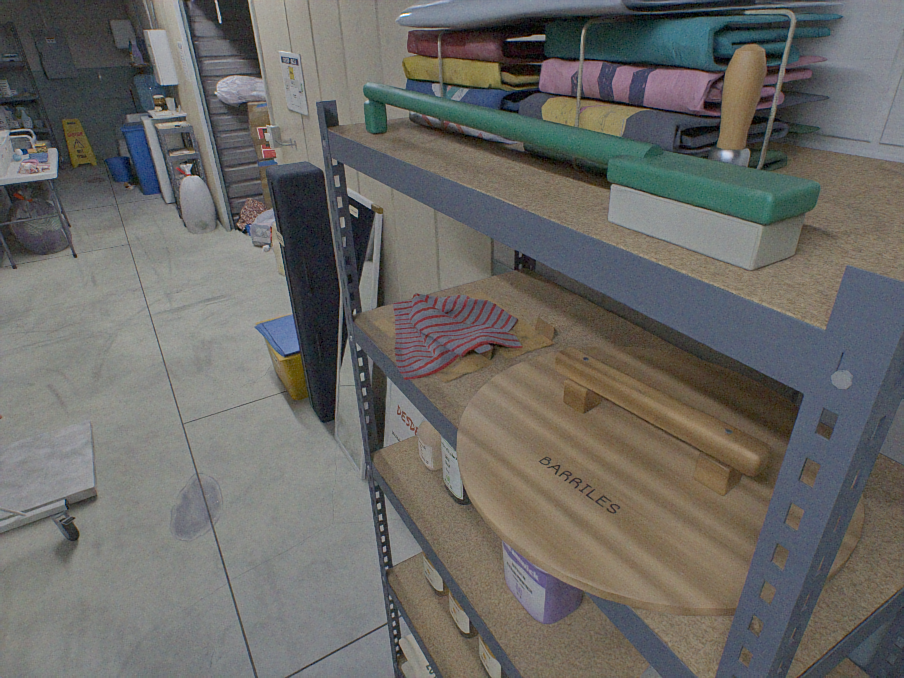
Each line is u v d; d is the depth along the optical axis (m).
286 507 2.417
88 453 2.659
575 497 0.687
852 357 0.323
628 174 0.469
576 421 0.813
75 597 2.074
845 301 0.316
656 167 0.448
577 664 0.896
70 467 2.579
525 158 0.735
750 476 0.646
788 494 0.381
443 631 1.378
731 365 0.960
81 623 1.984
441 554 1.083
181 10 4.724
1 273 4.792
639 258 0.440
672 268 0.419
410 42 0.909
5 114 7.733
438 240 1.775
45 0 7.600
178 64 5.275
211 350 3.582
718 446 0.663
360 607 2.000
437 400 0.897
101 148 8.574
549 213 0.535
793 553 0.390
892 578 0.602
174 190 5.648
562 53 0.677
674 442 0.768
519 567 0.941
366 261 2.217
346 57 1.978
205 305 4.148
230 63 5.110
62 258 5.058
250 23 5.066
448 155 0.763
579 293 1.248
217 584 2.100
